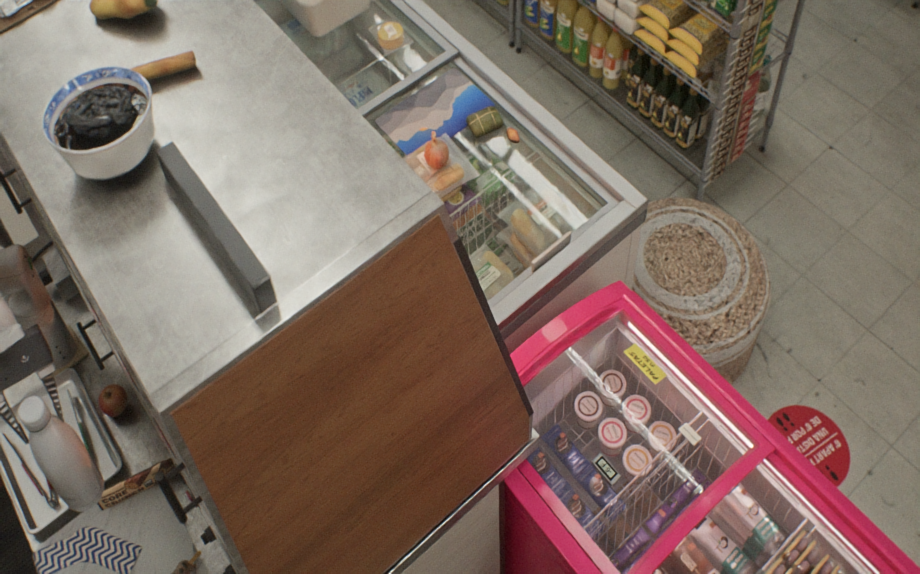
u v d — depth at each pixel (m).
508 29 4.343
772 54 4.131
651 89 3.563
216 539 1.945
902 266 3.399
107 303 1.189
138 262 1.227
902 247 3.451
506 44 4.280
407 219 1.244
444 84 2.863
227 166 1.324
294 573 1.536
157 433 2.104
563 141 2.654
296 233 1.241
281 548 1.460
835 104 3.920
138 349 1.143
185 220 1.267
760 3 3.007
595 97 4.032
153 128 1.325
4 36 1.536
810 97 3.954
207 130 1.371
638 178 3.735
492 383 1.668
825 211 3.576
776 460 2.107
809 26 4.229
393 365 1.394
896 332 3.233
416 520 1.763
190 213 1.266
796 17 3.314
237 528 1.339
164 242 1.245
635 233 2.579
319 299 1.183
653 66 3.514
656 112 3.594
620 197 2.529
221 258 1.218
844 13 4.269
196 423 1.143
